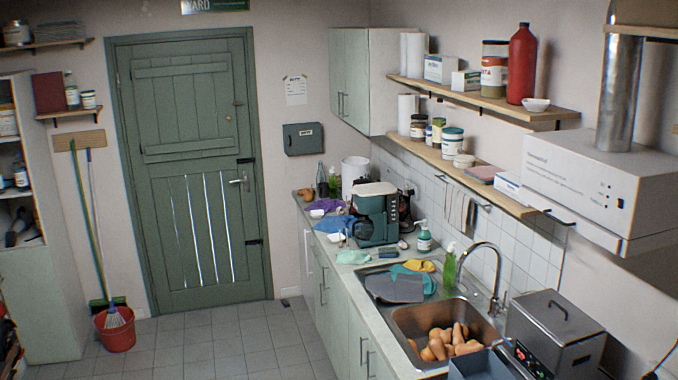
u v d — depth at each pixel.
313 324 3.417
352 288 2.202
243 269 3.610
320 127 3.342
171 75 3.002
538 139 1.311
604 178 1.079
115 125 3.010
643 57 1.201
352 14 3.241
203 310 3.596
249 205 3.458
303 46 3.217
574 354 1.280
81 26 2.658
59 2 2.691
